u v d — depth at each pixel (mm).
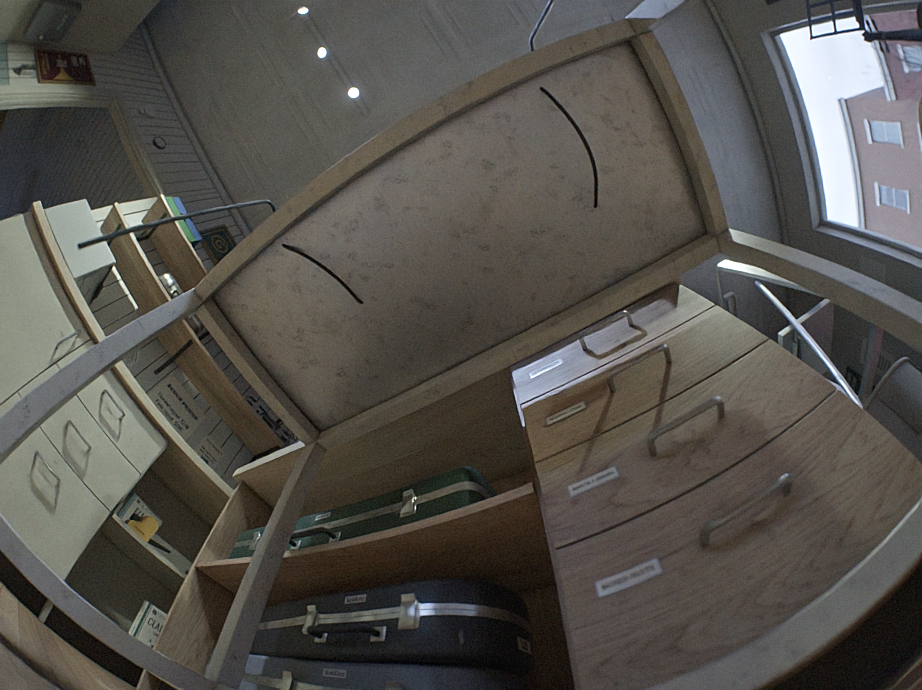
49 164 1966
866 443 206
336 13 1826
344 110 2182
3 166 1477
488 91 459
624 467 418
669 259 583
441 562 559
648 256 604
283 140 2248
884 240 1304
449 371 694
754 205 2397
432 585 438
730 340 478
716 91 2001
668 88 439
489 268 618
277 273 618
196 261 1609
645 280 587
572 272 620
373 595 456
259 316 655
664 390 486
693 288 2756
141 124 1595
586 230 587
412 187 558
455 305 648
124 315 1260
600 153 528
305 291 634
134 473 799
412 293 638
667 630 218
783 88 1565
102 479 672
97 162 2102
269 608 554
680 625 215
